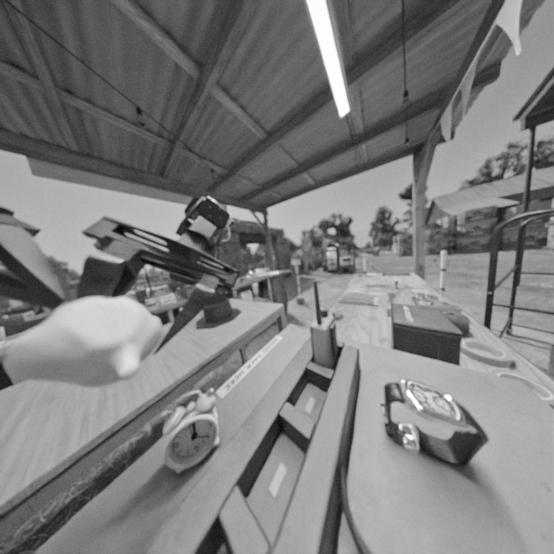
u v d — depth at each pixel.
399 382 0.154
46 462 0.175
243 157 1.477
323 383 0.205
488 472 0.120
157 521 0.119
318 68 0.771
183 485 0.138
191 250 0.153
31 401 0.279
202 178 1.806
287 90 0.882
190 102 0.852
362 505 0.114
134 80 0.748
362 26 0.624
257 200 2.747
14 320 1.444
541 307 1.666
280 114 1.035
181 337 0.484
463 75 0.699
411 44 0.626
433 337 0.318
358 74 0.749
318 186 2.034
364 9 0.584
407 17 0.609
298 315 2.519
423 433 0.148
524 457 0.124
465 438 0.124
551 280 2.387
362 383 0.223
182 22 0.572
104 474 0.738
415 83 0.886
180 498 0.130
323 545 0.083
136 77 0.739
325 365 0.221
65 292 1.858
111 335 0.078
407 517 0.105
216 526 0.095
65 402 0.267
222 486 0.109
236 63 0.729
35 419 0.238
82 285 0.098
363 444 0.152
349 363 0.216
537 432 0.138
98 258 0.102
